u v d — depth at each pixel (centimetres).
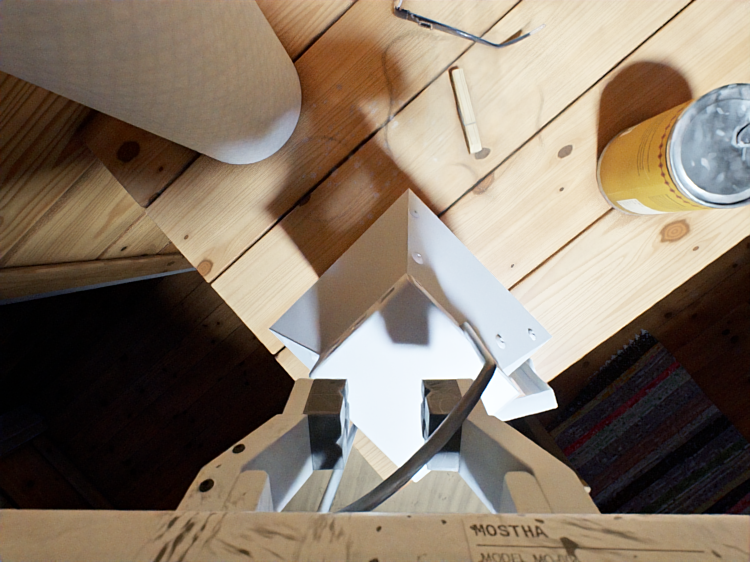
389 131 31.7
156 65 16.0
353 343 12.4
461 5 30.1
